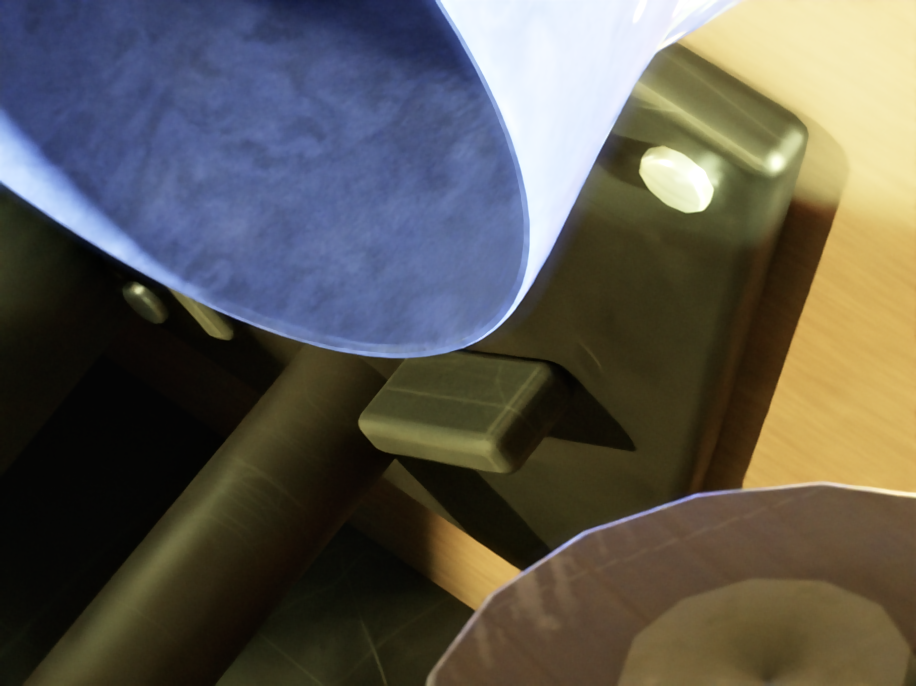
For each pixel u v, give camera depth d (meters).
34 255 0.566
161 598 0.488
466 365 0.465
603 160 0.382
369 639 0.632
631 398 0.443
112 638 0.484
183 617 0.487
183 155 0.206
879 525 0.053
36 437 0.652
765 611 0.051
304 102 0.205
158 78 0.209
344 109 0.203
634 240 0.396
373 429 0.472
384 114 0.201
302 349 0.520
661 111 0.361
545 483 0.501
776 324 0.415
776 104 0.360
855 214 0.373
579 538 0.055
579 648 0.052
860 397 0.417
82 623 0.490
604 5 0.149
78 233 0.206
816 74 0.350
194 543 0.493
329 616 0.634
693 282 0.394
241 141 0.205
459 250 0.184
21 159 0.208
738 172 0.359
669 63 0.361
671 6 0.163
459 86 0.199
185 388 0.641
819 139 0.363
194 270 0.202
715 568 0.053
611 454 0.469
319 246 0.197
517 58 0.140
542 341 0.448
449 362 0.470
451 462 0.458
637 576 0.053
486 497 0.529
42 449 0.651
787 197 0.369
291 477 0.500
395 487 0.599
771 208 0.367
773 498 0.055
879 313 0.391
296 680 0.626
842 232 0.379
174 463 0.650
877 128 0.351
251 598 0.495
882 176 0.360
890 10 0.328
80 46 0.210
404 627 0.633
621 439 0.460
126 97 0.209
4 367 0.564
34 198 0.207
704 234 0.380
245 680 0.626
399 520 0.617
